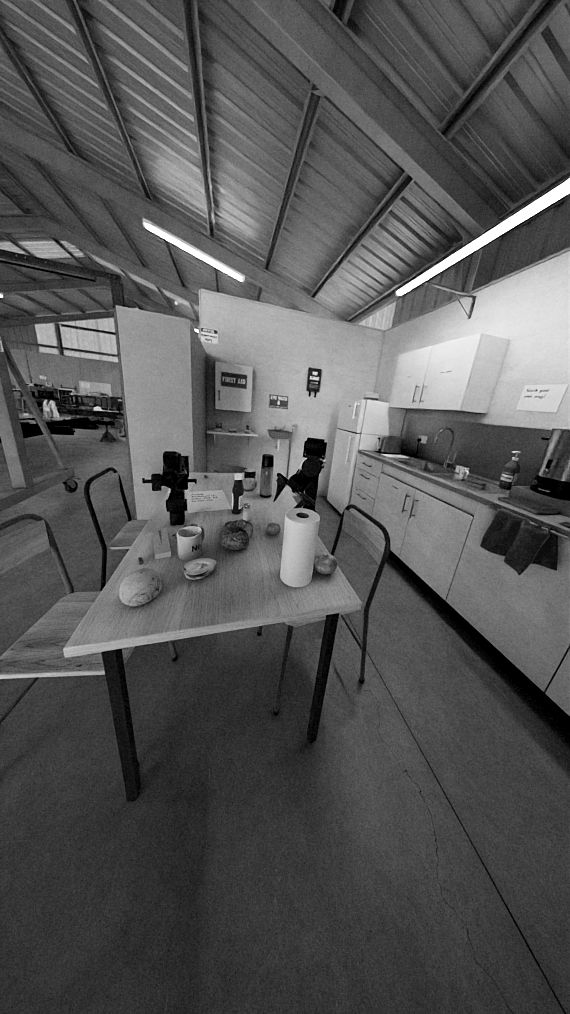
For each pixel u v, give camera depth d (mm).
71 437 6015
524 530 1118
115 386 11045
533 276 1665
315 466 749
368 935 621
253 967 573
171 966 565
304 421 3328
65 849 694
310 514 770
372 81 1588
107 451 5052
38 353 10008
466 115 1585
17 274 6988
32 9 1934
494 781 915
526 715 1137
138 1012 520
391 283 3450
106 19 1833
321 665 846
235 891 659
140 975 553
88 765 851
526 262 1933
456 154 1787
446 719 1090
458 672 1302
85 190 3935
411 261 2958
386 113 1658
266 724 1009
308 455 783
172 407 1759
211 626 611
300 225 3041
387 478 2253
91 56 2058
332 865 712
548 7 1177
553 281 1561
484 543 1305
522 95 1488
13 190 4656
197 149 2568
